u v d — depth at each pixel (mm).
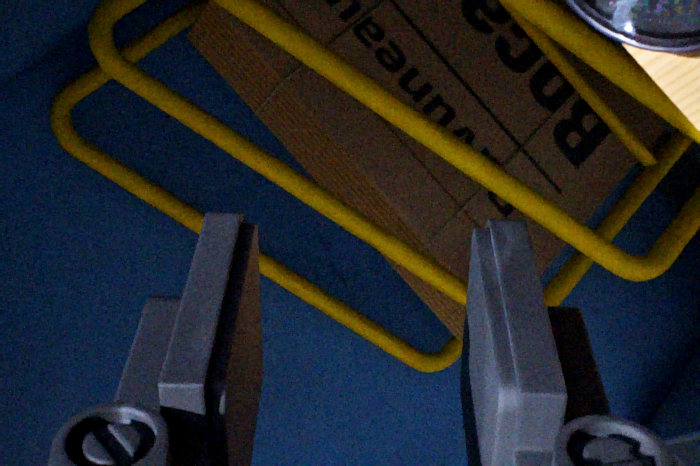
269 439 1148
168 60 1254
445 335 1295
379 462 1197
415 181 1131
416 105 1168
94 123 1184
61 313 1095
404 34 1195
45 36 1121
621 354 1407
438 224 1126
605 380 1381
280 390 1173
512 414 117
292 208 1260
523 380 116
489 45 1247
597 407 124
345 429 1192
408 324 1277
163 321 138
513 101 1234
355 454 1187
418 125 852
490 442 124
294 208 1261
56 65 1188
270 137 1280
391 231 1138
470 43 1235
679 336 1463
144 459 108
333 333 1227
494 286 134
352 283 1261
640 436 113
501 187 872
